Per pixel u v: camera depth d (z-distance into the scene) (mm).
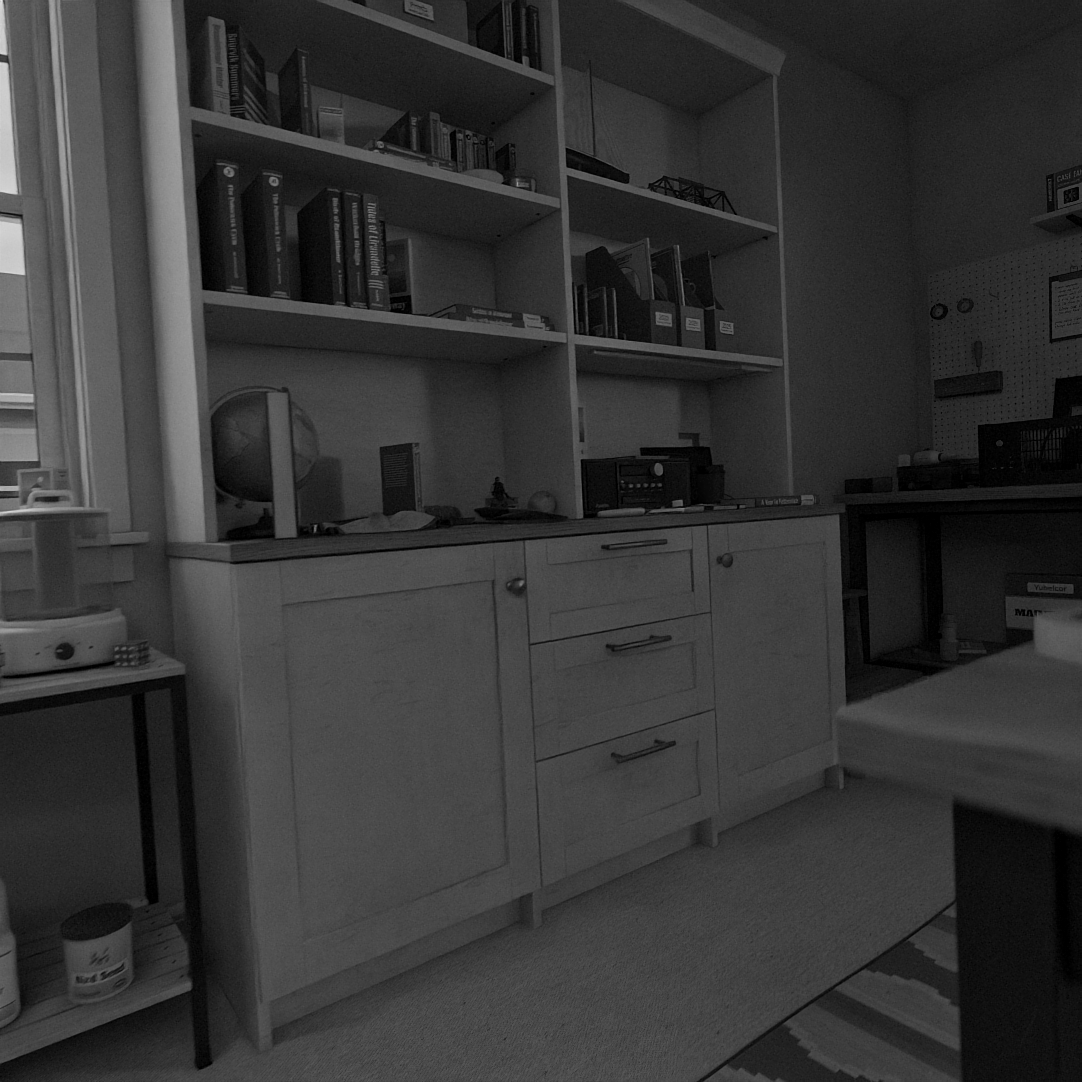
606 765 1638
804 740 2070
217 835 1354
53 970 1236
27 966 1251
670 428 2364
